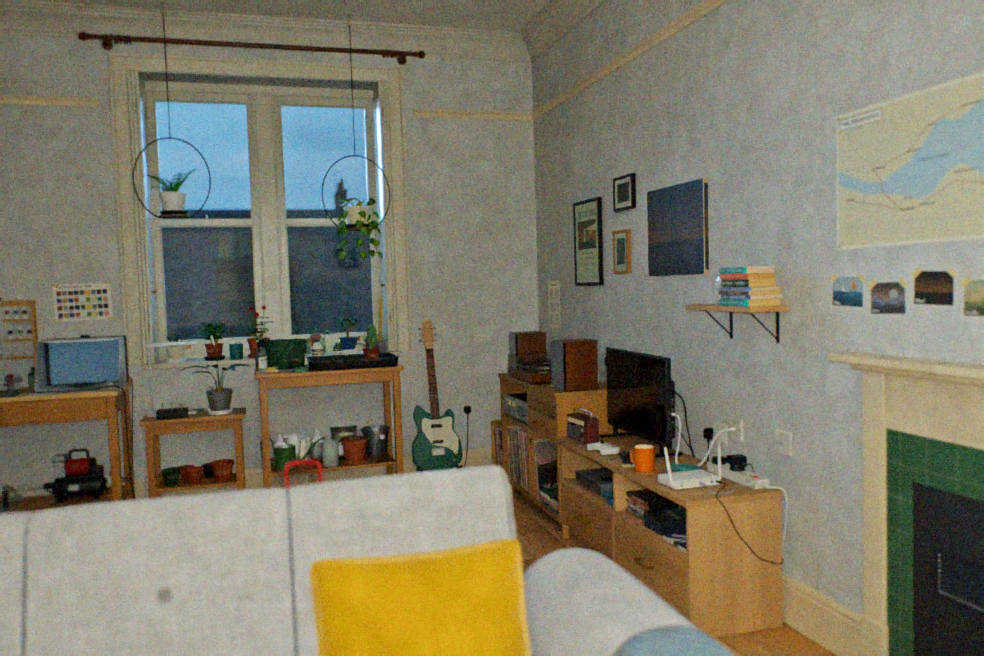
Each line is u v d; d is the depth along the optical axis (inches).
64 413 165.07
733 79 123.04
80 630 53.41
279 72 191.43
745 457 119.28
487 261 208.94
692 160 135.50
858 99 98.05
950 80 85.15
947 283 86.61
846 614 103.33
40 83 177.89
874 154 95.80
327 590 55.27
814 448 108.76
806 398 109.88
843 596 104.61
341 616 54.43
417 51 200.28
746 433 123.91
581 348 157.28
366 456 188.00
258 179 199.80
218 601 56.00
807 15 106.26
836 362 103.85
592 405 158.30
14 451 179.93
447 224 205.45
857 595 102.11
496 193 208.74
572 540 154.60
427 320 204.47
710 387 133.25
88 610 53.75
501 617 56.20
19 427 179.98
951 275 86.06
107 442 185.25
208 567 56.27
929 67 87.69
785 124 111.58
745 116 120.48
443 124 203.91
